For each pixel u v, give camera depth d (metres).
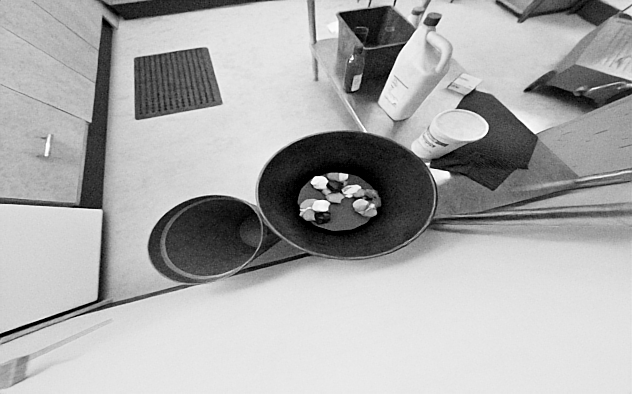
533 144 0.585
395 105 0.576
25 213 0.508
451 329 0.125
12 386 0.197
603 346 0.089
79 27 0.919
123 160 0.827
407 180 0.345
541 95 0.961
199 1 1.265
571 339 0.097
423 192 0.301
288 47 1.134
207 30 1.210
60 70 0.749
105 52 1.082
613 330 0.096
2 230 0.461
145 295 0.591
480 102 0.657
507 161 0.542
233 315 0.243
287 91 0.987
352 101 0.667
